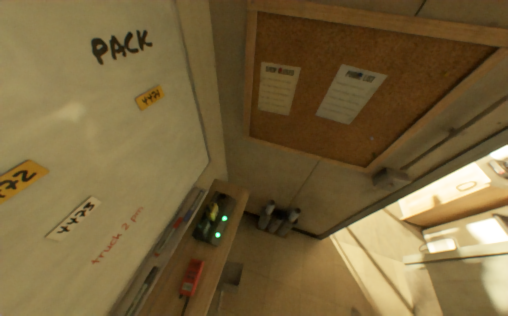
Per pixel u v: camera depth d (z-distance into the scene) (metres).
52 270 0.257
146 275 0.473
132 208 0.383
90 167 0.269
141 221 0.425
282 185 1.082
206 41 0.498
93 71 0.237
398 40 0.394
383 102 0.507
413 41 0.388
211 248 0.694
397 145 0.593
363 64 0.451
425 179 0.685
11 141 0.182
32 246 0.225
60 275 0.271
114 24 0.246
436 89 0.443
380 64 0.439
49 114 0.205
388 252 1.604
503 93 0.418
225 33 0.509
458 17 0.350
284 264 1.460
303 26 0.429
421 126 0.519
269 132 0.746
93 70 0.236
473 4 0.332
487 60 0.370
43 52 0.187
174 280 0.612
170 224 0.569
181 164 0.535
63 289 0.282
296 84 0.546
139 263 0.466
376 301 1.337
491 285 0.947
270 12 0.422
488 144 0.511
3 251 0.200
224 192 0.882
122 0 0.247
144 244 0.464
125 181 0.343
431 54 0.395
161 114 0.388
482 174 1.225
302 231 1.611
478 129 0.495
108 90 0.263
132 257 0.430
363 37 0.409
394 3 0.362
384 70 0.446
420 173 0.679
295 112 0.627
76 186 0.257
